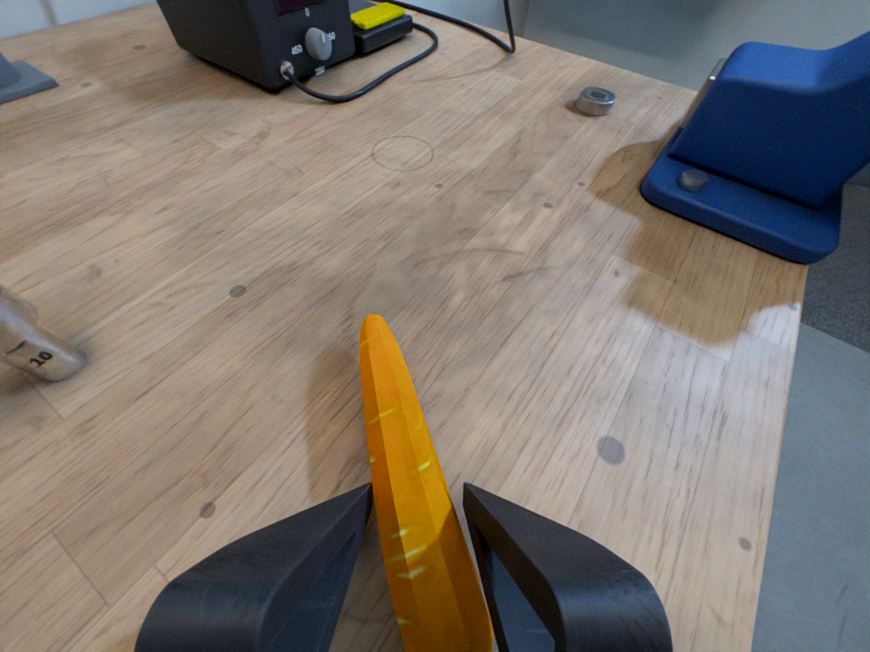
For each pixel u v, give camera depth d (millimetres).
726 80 219
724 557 137
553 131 306
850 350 1306
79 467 144
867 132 200
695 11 934
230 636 54
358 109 311
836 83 196
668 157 266
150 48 356
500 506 104
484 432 160
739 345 193
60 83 310
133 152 261
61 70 323
